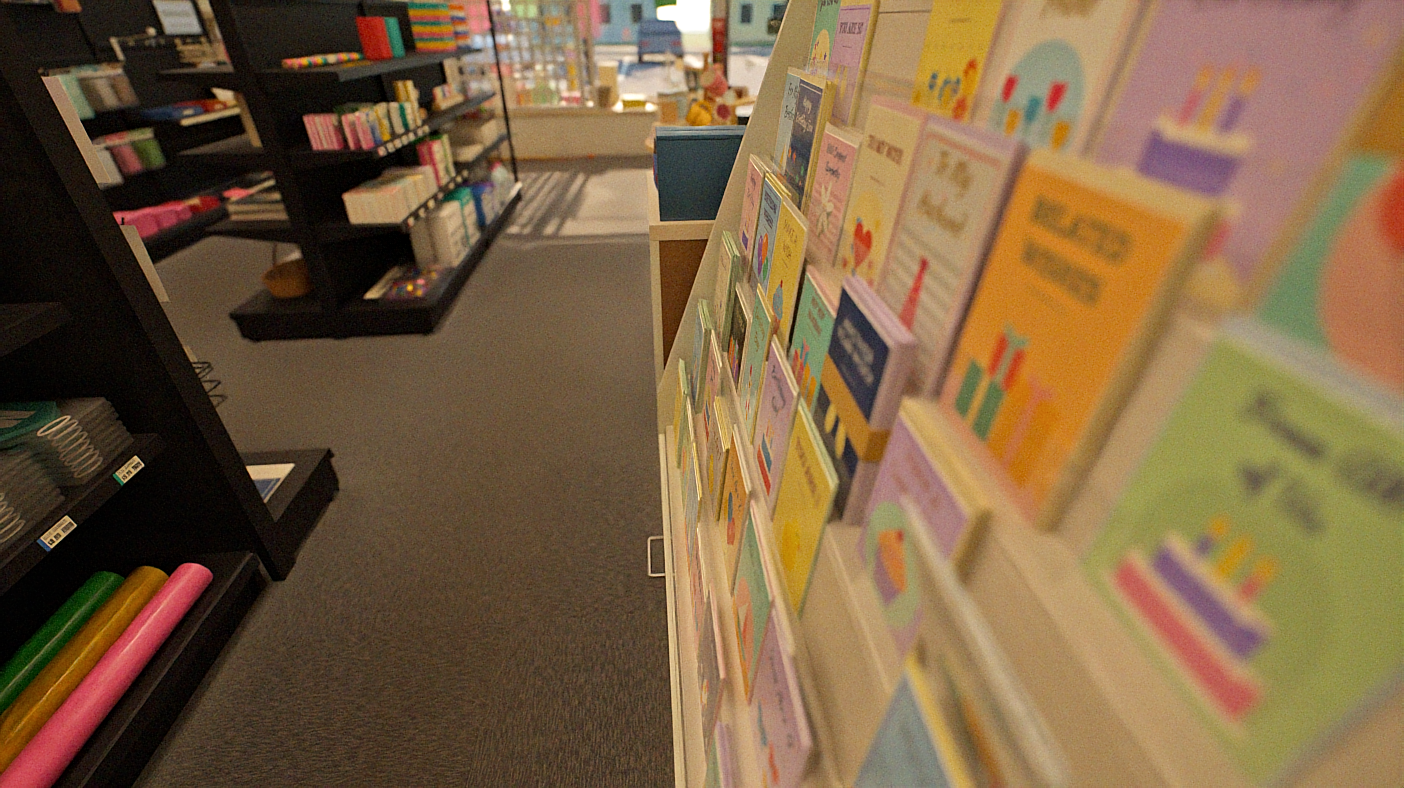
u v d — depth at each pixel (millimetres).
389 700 1286
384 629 1436
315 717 1255
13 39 951
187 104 4415
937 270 449
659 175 1120
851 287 526
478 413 2226
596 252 3772
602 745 1206
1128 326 279
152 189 4129
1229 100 277
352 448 2044
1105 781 259
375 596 1518
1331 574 204
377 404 2279
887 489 448
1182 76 302
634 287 3276
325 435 2108
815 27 932
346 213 2664
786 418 659
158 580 1319
